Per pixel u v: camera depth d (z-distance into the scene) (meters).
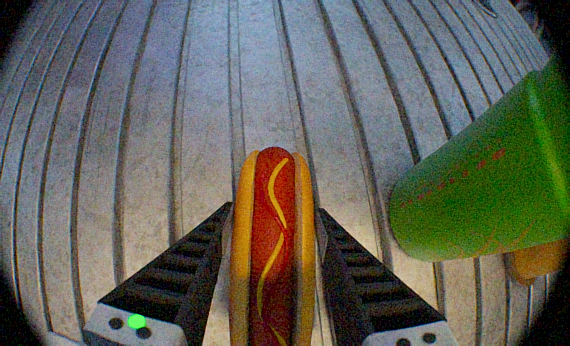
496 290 0.163
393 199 0.174
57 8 0.250
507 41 0.297
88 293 0.143
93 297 0.142
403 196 0.159
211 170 0.183
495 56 0.269
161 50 0.218
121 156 0.190
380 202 0.186
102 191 0.170
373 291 0.085
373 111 0.210
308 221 0.147
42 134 0.180
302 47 0.227
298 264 0.142
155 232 0.165
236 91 0.220
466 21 0.289
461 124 0.216
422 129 0.209
